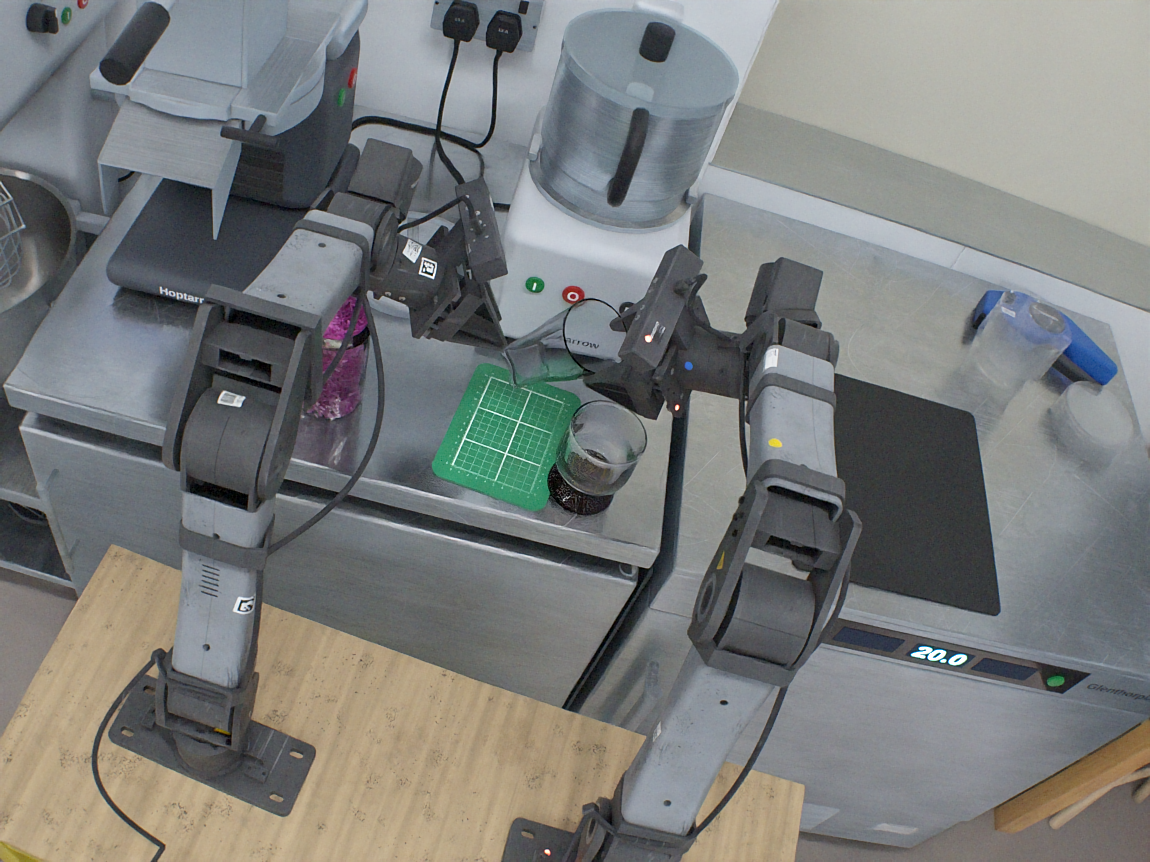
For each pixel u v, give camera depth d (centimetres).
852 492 123.0
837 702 132.4
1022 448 135.7
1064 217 167.2
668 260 92.4
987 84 153.9
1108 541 128.9
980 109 157.8
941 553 120.4
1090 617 120.0
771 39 155.0
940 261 157.1
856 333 141.7
